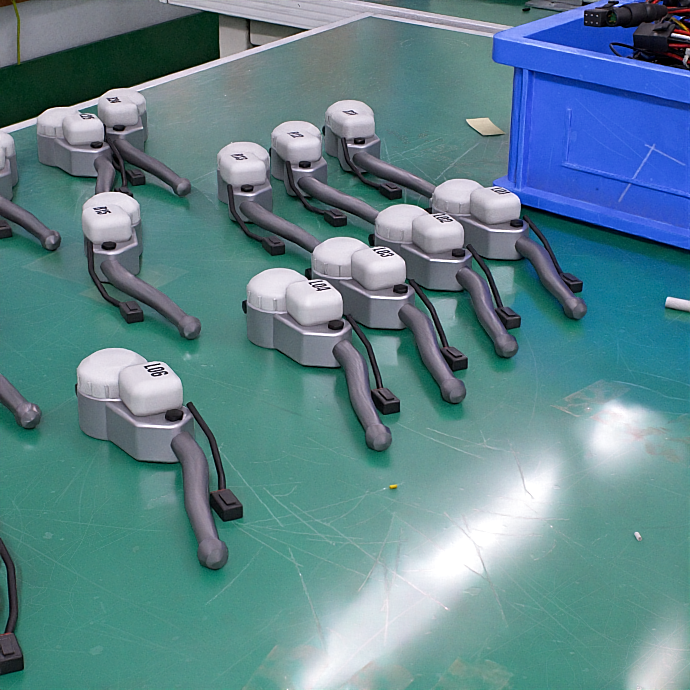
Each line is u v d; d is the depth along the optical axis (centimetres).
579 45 99.1
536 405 72.6
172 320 79.1
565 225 94.3
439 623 56.8
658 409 72.4
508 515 63.7
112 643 55.4
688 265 88.7
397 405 71.6
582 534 62.4
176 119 113.1
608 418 71.5
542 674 54.1
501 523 63.1
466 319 81.5
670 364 76.8
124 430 67.2
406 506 64.2
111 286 84.8
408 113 115.2
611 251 90.5
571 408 72.4
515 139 95.7
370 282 79.4
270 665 54.4
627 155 90.9
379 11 146.5
